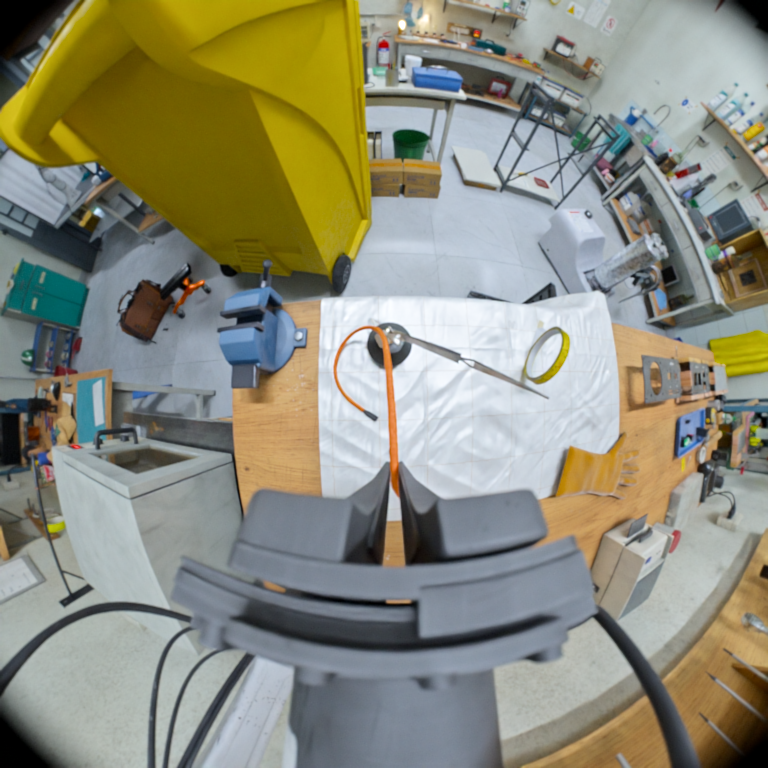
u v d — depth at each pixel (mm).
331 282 1143
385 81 499
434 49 738
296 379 315
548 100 443
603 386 331
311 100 260
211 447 444
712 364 311
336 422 312
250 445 306
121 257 1174
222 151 283
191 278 1149
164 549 176
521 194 1320
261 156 329
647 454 328
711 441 324
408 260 1225
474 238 1255
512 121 1478
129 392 524
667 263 1091
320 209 648
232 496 401
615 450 305
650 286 738
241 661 88
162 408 1106
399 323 324
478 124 1419
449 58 824
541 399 324
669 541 186
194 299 1169
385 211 1250
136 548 139
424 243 1238
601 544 300
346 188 753
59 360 923
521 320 332
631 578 187
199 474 312
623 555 230
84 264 995
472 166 1214
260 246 778
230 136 245
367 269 1213
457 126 1393
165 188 353
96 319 1113
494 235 1265
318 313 323
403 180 1109
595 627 193
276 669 100
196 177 349
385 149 1313
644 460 326
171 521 211
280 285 1191
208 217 568
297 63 150
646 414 334
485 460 314
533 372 327
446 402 319
